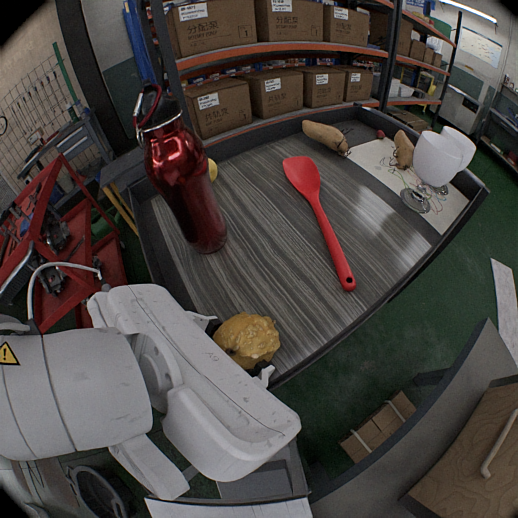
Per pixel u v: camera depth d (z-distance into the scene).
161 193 0.216
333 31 0.654
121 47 1.209
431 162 0.261
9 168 1.138
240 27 0.510
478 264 1.150
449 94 1.931
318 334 0.266
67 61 0.849
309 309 0.283
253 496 0.441
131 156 0.911
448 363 0.872
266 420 0.122
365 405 0.839
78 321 0.936
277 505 0.231
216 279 0.311
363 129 0.528
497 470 0.084
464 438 0.228
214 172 0.381
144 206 0.404
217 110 0.832
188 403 0.098
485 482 0.085
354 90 1.099
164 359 0.119
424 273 1.152
